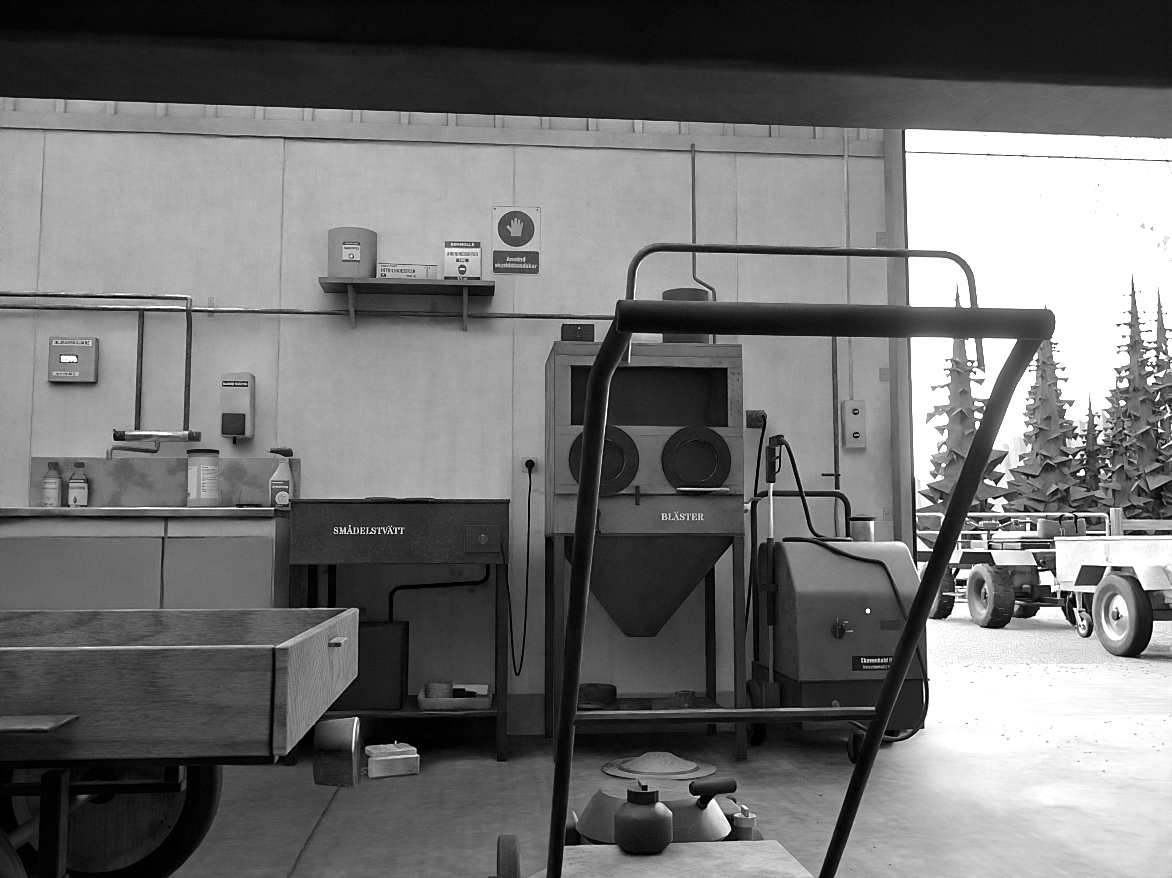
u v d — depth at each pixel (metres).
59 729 1.543
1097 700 5.646
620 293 4.851
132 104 4.739
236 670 1.573
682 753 4.223
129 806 2.494
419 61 0.211
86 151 4.685
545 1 0.212
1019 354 1.079
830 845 1.657
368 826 3.132
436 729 4.612
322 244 4.745
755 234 4.935
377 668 4.121
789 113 0.237
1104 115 0.238
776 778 3.770
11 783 2.307
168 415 4.619
